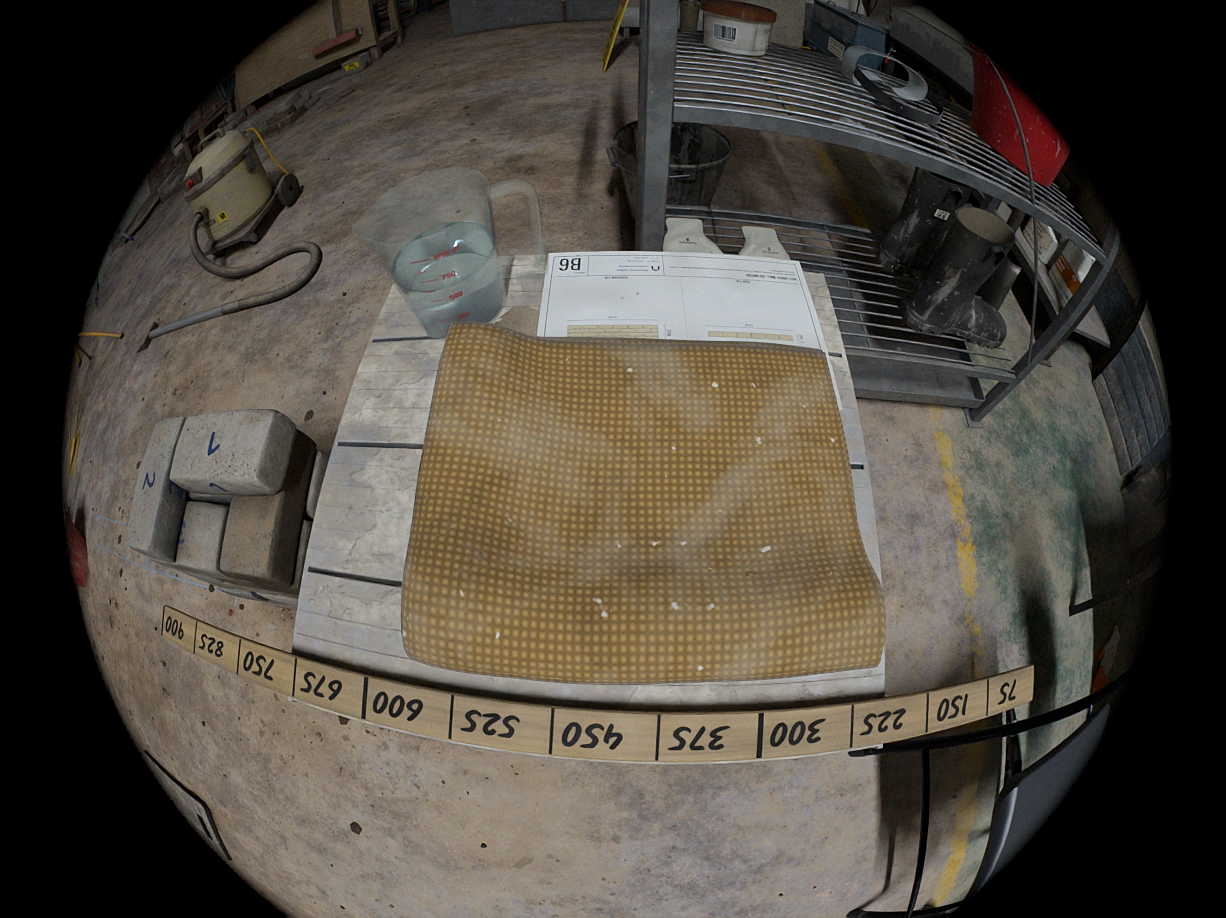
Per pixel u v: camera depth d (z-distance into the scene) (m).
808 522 0.375
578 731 0.308
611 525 0.379
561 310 0.482
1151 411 0.701
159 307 1.298
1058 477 0.937
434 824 0.671
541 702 0.335
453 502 0.359
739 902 0.600
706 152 1.158
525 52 2.082
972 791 0.641
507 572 0.338
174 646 0.765
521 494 0.382
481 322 0.419
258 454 0.473
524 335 0.434
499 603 0.321
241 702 0.735
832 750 0.295
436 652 0.310
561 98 1.688
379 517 0.395
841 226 0.970
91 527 0.875
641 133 0.790
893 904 0.537
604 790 0.712
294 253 1.302
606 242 1.231
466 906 0.592
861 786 0.688
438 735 0.304
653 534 0.374
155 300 1.330
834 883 0.597
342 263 1.250
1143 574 0.477
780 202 1.331
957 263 0.656
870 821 0.652
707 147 1.143
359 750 0.723
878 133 0.416
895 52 1.389
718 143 1.101
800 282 0.503
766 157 1.459
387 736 0.739
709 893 0.614
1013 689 0.296
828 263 1.095
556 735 0.307
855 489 0.402
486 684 0.340
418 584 0.317
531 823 0.682
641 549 0.367
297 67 2.185
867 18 1.570
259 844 0.575
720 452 0.404
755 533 0.373
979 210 0.609
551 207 1.306
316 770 0.694
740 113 0.419
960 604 0.823
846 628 0.311
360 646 0.348
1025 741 0.665
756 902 0.596
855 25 1.406
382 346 0.473
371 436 0.428
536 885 0.625
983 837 0.570
